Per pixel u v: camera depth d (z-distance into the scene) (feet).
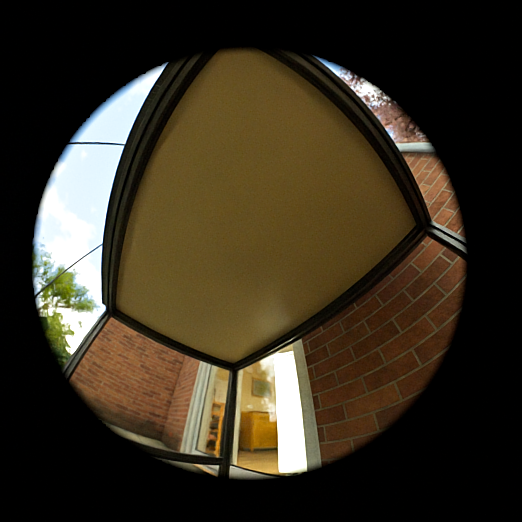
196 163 1.177
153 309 2.235
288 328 2.308
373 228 1.401
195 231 1.521
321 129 0.979
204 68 0.724
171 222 1.473
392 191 1.171
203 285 1.895
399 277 1.784
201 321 2.298
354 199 1.268
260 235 1.522
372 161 1.058
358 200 1.268
